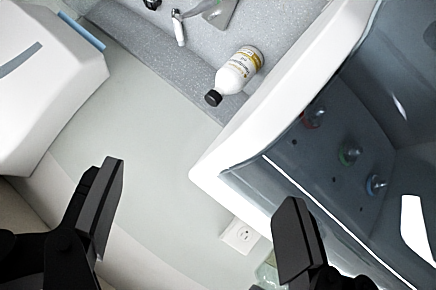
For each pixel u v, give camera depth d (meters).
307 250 0.072
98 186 0.068
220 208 0.491
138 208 0.452
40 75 0.333
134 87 0.508
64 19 0.424
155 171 0.478
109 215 0.074
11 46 0.329
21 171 0.350
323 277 0.061
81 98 0.438
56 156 0.429
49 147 0.428
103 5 0.519
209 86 0.528
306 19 0.279
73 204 0.062
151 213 0.456
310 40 0.095
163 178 0.479
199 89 0.520
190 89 0.515
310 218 0.087
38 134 0.350
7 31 0.334
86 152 0.451
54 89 0.336
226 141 0.121
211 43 0.471
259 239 0.493
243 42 0.410
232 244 0.452
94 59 0.391
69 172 0.431
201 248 0.461
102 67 0.433
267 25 0.339
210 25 0.423
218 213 0.487
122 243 0.426
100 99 0.483
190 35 0.490
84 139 0.456
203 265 0.453
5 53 0.324
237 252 0.475
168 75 0.512
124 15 0.525
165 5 0.443
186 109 0.524
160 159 0.486
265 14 0.321
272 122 0.096
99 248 0.061
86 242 0.054
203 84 0.525
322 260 0.069
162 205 0.465
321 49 0.081
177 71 0.519
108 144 0.467
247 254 0.479
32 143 0.343
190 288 0.432
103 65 0.431
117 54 0.516
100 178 0.071
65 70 0.348
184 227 0.465
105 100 0.486
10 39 0.332
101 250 0.064
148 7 0.452
